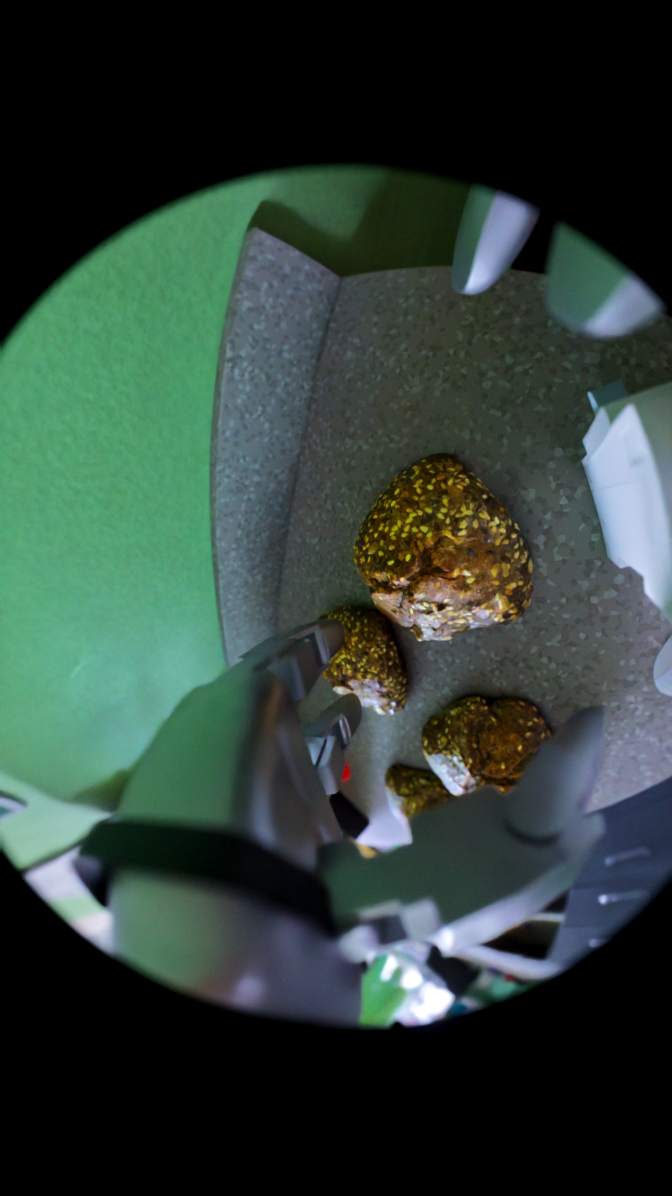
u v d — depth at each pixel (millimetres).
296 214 68
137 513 149
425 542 117
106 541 140
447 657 174
